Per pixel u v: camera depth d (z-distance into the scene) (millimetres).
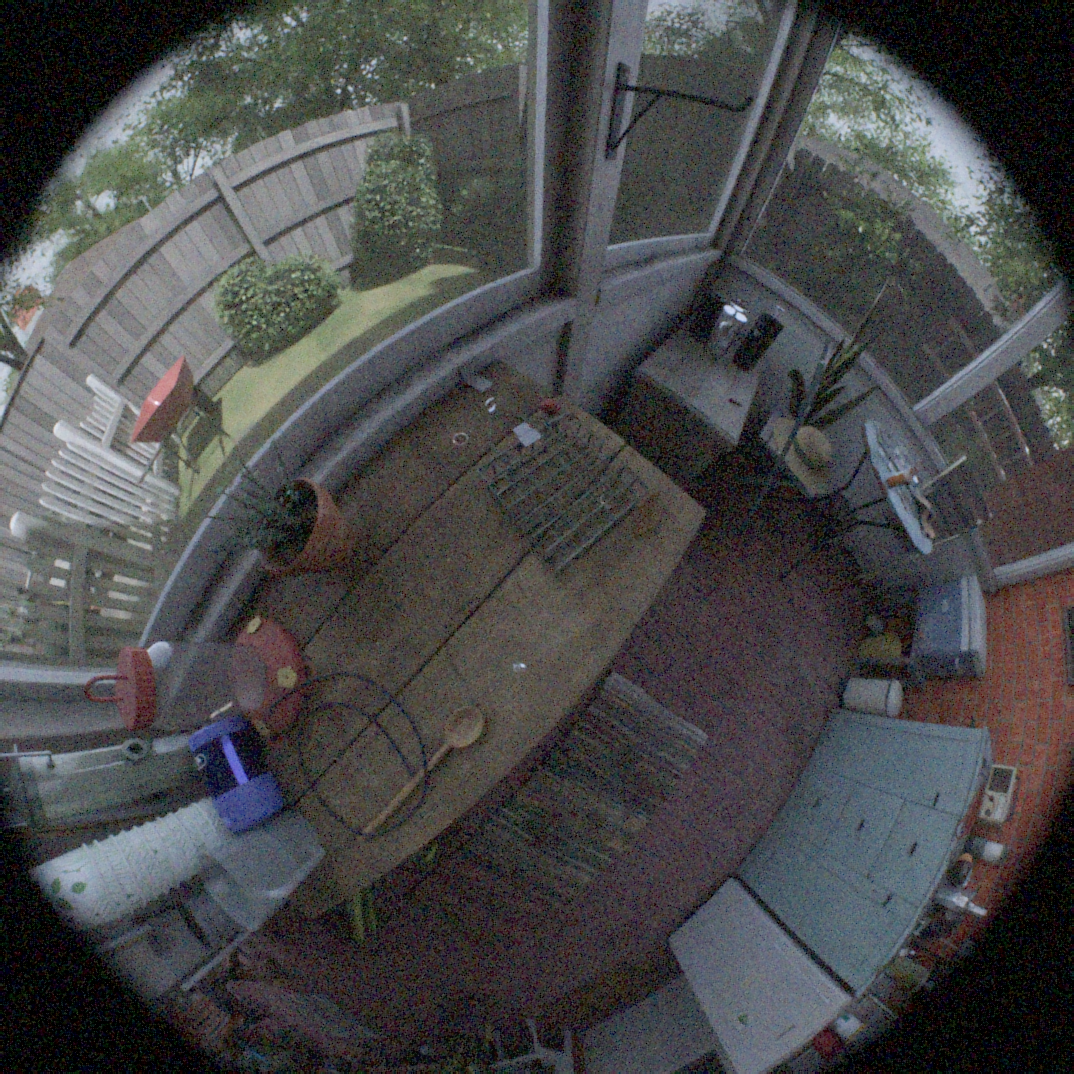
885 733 460
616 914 578
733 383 771
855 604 1007
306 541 208
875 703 614
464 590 267
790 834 536
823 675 898
